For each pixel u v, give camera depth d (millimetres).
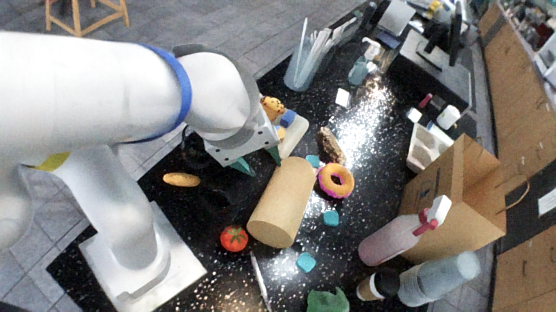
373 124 1010
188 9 2510
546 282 1153
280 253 642
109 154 354
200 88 276
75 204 1252
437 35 1224
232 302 548
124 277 437
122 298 448
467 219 543
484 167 700
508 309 1308
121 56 181
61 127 144
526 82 2583
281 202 604
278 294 584
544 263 1253
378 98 1118
